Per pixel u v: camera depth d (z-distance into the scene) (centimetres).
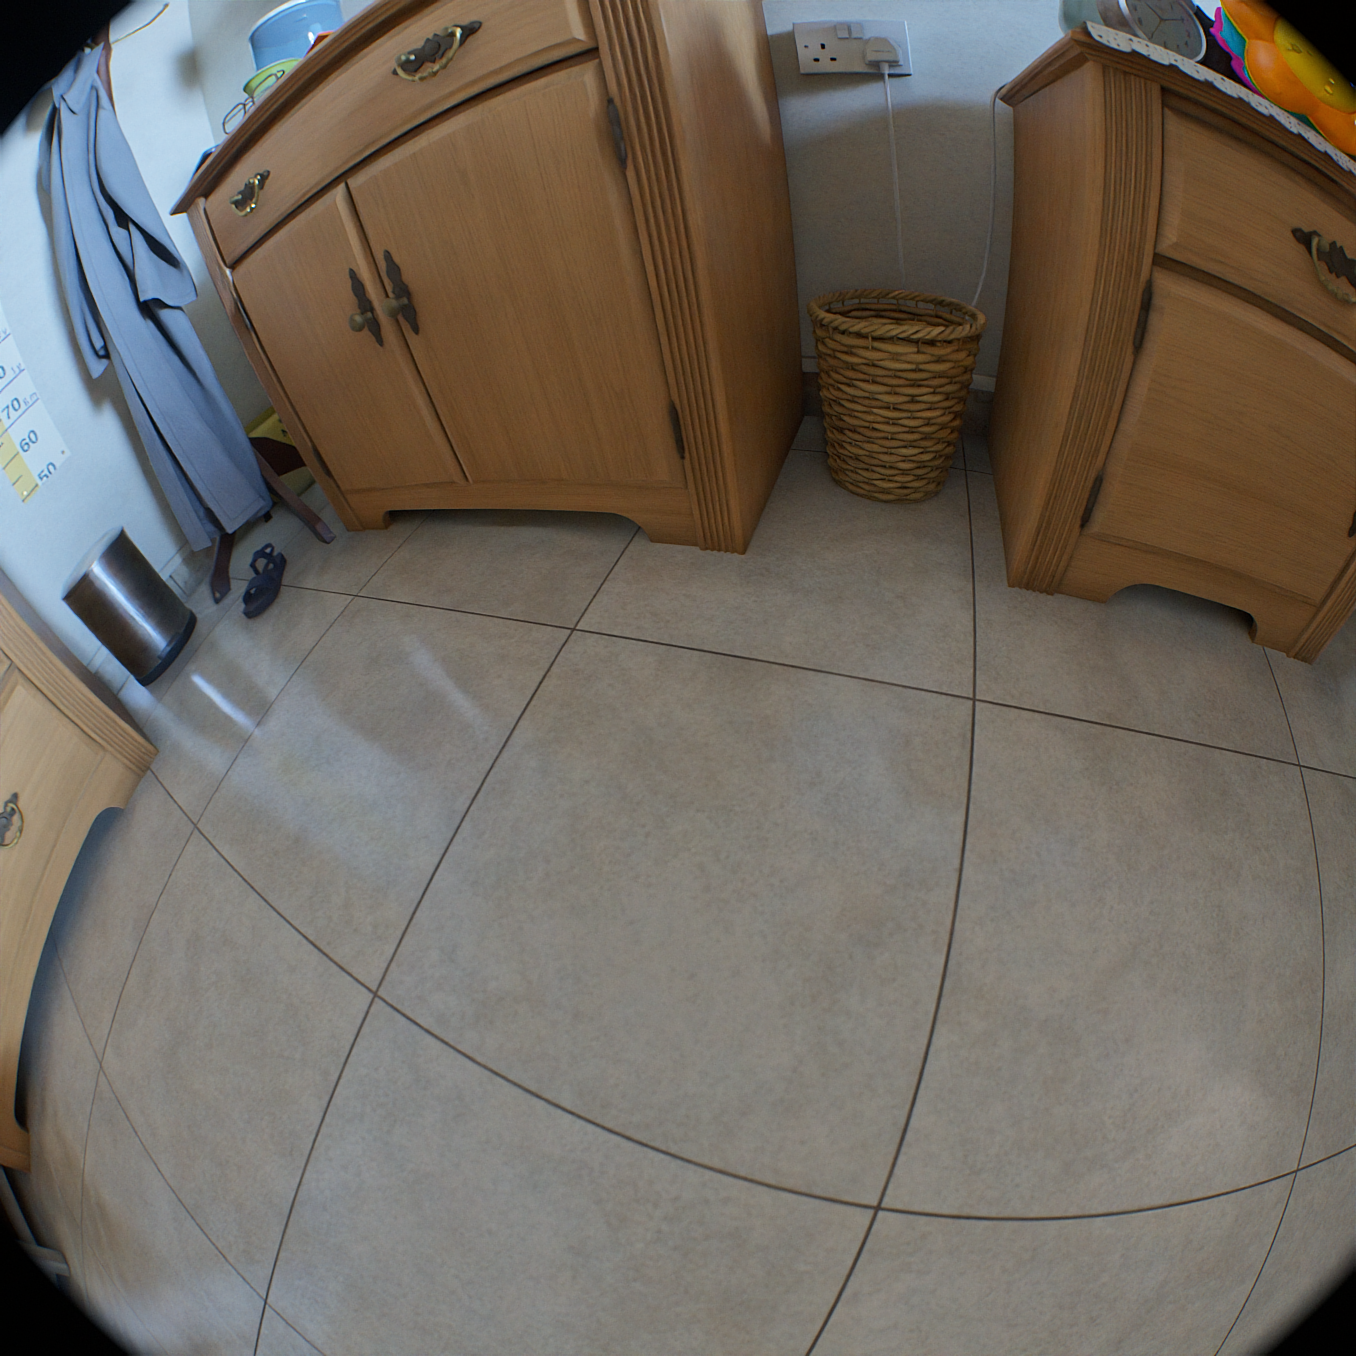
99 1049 26.9
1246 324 20.4
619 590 61.6
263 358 55.5
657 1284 20.0
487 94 25.4
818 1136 26.3
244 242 38.0
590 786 46.0
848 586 56.6
